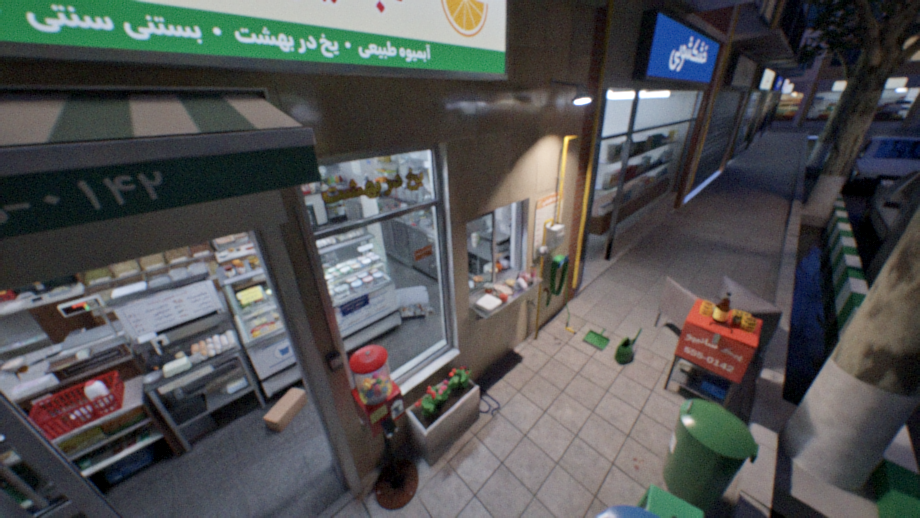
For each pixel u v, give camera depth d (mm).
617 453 2398
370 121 1584
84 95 875
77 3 797
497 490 2195
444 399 2352
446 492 2195
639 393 2882
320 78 1371
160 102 903
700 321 2538
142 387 2313
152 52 904
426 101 1783
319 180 915
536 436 2543
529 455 2407
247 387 2731
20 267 800
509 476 2276
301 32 1147
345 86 1454
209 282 2603
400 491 2187
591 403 2803
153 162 664
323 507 2140
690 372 2842
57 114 712
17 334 3278
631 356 3304
